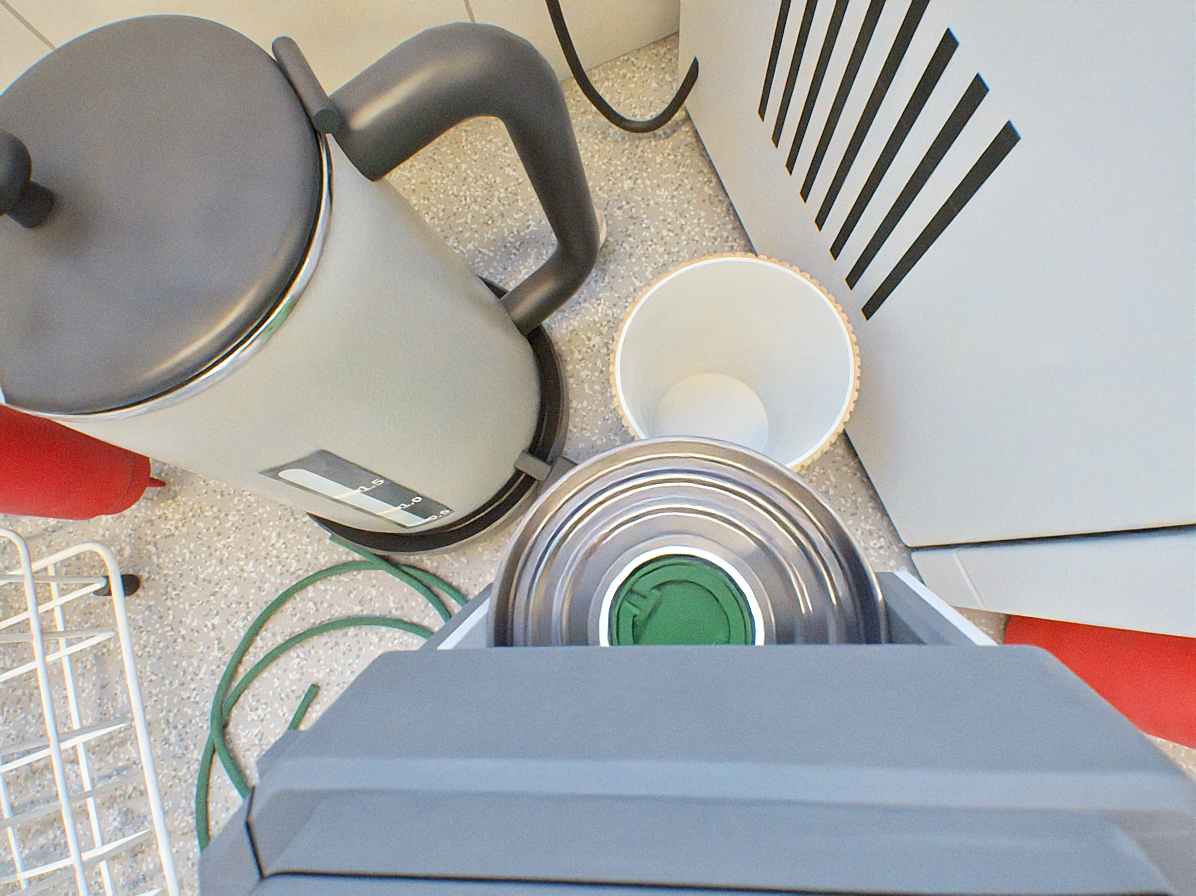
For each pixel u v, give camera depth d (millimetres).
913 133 183
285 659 340
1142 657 219
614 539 133
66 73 155
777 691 67
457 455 255
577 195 238
